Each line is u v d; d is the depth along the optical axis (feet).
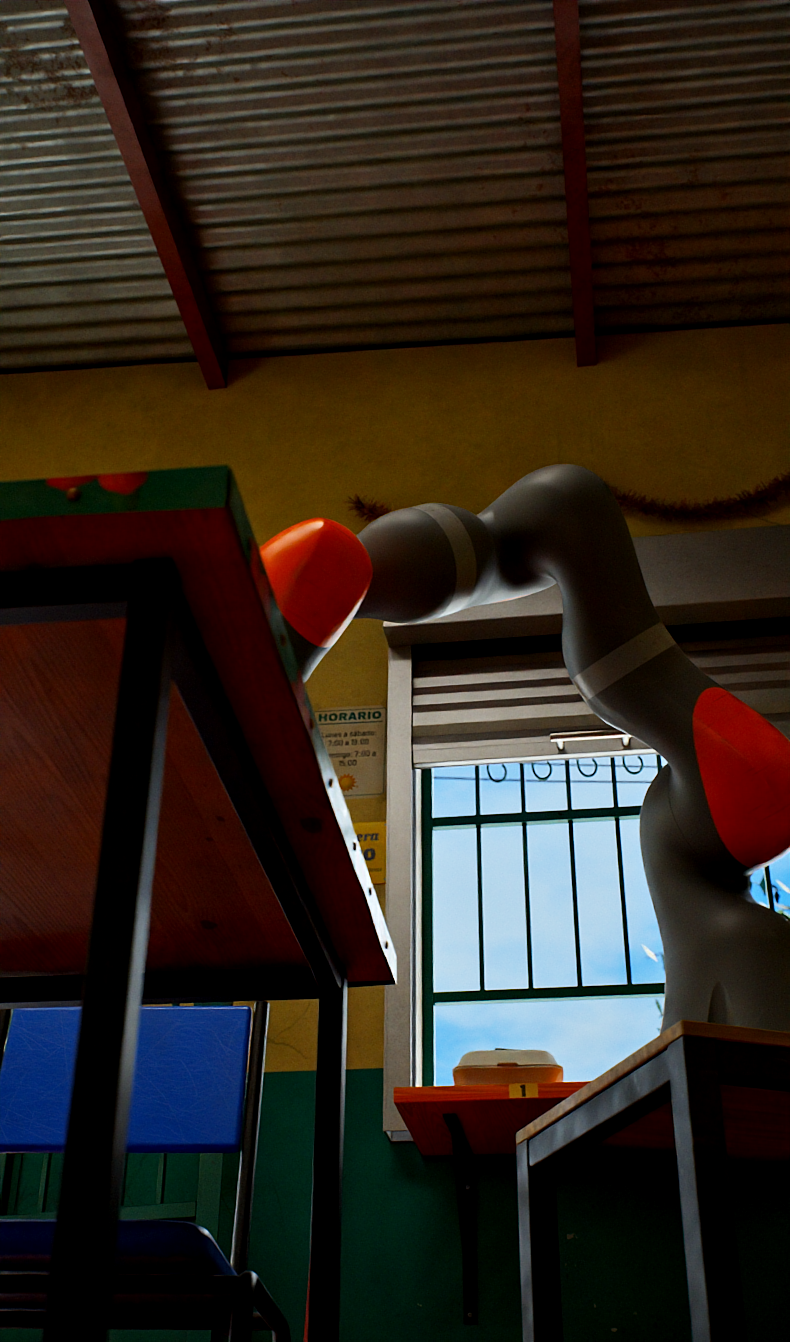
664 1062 4.948
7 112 11.527
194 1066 6.082
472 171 11.726
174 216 12.137
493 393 12.998
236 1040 6.153
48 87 11.354
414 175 11.797
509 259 12.512
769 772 5.885
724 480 12.144
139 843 2.682
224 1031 6.184
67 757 3.762
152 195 11.676
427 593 5.781
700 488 12.141
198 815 4.032
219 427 13.297
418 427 12.936
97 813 4.030
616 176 11.724
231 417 13.335
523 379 13.025
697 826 6.005
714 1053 4.844
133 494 2.913
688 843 6.058
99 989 2.549
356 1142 9.893
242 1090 6.007
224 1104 5.961
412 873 10.787
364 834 11.015
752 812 5.889
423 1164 9.752
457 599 5.878
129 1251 4.362
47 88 11.360
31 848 4.224
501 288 12.759
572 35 10.250
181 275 12.379
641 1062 5.103
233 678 3.428
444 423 12.913
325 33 10.799
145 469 13.182
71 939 4.808
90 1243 2.335
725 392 12.603
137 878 2.648
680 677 6.109
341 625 5.480
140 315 13.298
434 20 10.659
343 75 11.041
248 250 12.632
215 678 3.351
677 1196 9.407
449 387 13.112
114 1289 4.545
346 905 4.543
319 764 3.795
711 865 6.070
